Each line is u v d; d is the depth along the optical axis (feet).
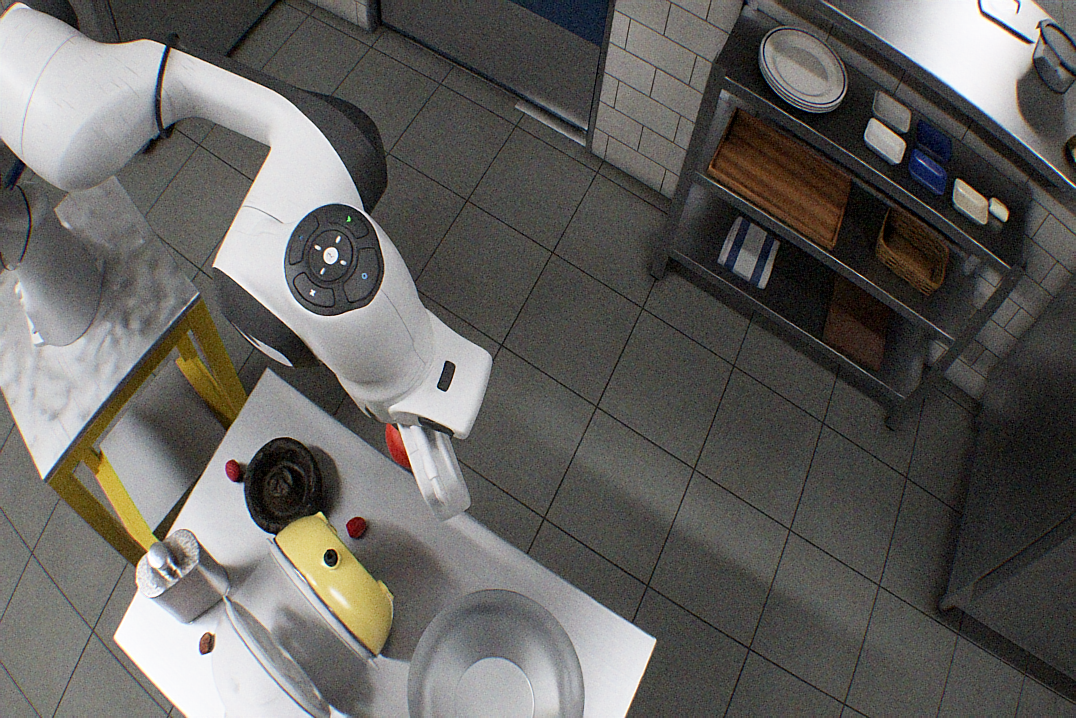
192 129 7.517
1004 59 4.558
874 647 6.021
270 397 3.254
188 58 1.820
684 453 6.608
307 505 2.940
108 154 1.753
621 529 6.266
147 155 7.322
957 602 5.756
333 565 2.446
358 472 3.165
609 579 6.080
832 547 6.376
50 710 4.882
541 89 7.805
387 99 7.914
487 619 2.879
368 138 1.922
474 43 7.825
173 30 6.835
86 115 1.645
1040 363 5.644
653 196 7.736
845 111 5.352
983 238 5.029
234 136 7.524
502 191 7.554
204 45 7.424
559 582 3.071
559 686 2.812
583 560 6.124
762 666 5.888
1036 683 5.931
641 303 7.190
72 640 5.197
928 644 6.060
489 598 2.794
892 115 5.396
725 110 6.460
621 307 7.148
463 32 7.791
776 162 6.253
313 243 1.632
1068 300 5.424
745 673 5.853
